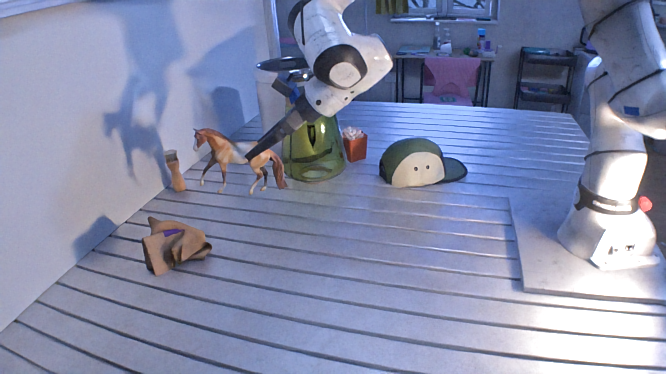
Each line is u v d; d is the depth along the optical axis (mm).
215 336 636
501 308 646
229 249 844
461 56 2928
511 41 3088
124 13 880
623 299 617
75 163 802
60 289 747
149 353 606
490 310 645
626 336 557
